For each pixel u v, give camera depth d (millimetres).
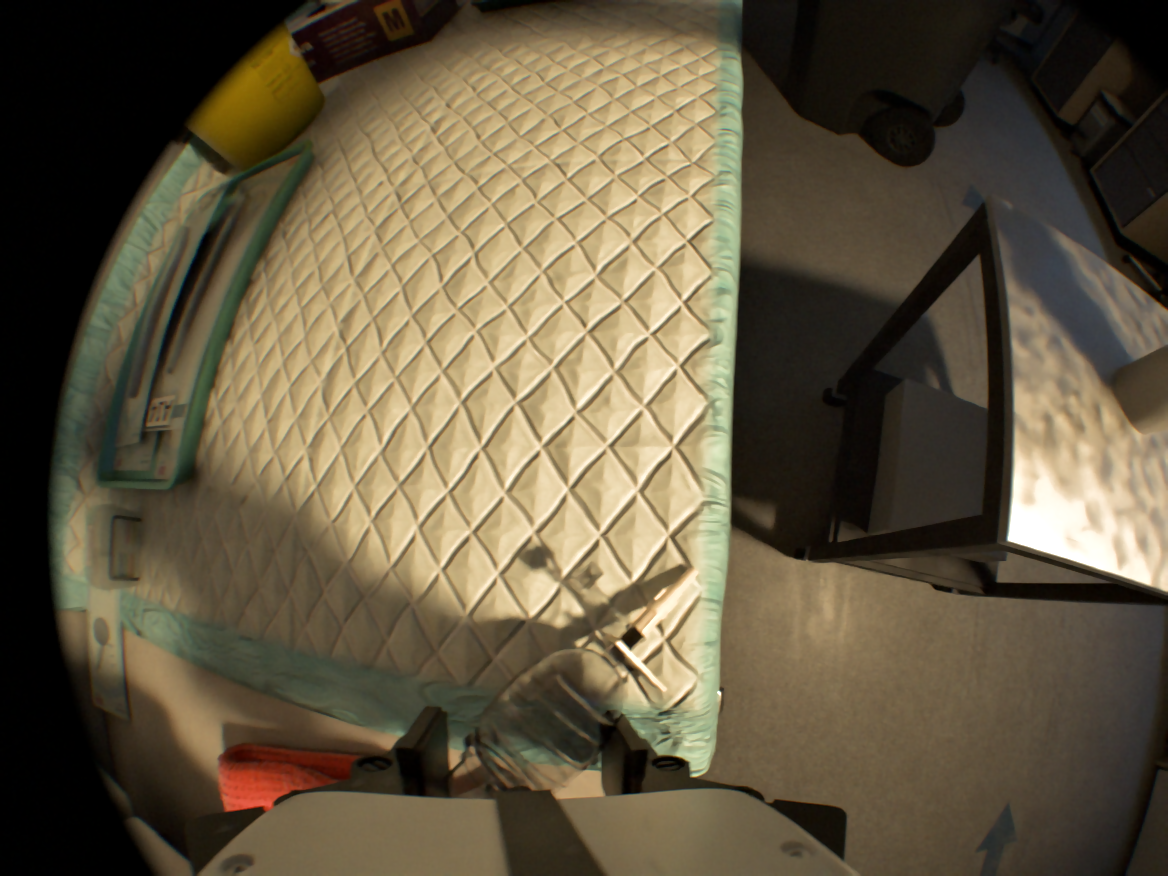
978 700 1035
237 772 114
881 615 1056
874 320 1154
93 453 135
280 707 147
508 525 160
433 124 188
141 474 152
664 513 162
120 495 151
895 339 733
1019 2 978
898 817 990
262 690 146
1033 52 1576
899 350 1145
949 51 704
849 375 931
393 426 163
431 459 162
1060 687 1043
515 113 189
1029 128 1381
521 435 164
